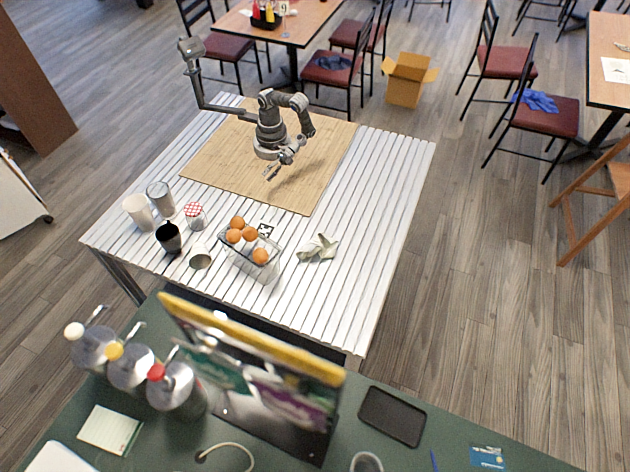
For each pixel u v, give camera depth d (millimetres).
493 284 2304
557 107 2582
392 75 3162
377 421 1043
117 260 1460
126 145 3172
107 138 3234
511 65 2912
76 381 2016
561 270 2350
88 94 3641
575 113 2537
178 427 1048
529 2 3841
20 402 1961
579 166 2893
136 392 985
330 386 613
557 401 1900
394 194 1543
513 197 2721
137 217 1372
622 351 2043
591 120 3219
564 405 1888
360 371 2012
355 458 914
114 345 895
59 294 2335
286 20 2851
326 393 729
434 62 3835
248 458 999
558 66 3732
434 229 2566
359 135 1771
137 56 4051
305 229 1456
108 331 1030
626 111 2119
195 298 2035
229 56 3112
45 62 4017
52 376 2036
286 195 1542
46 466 968
